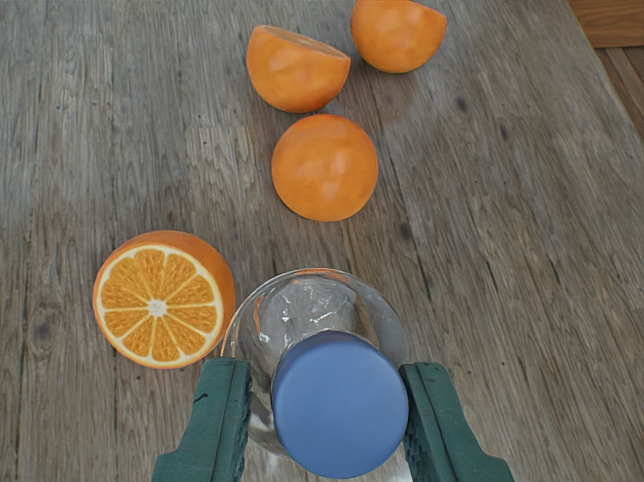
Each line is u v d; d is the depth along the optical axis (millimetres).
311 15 629
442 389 123
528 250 526
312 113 561
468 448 105
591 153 599
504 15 686
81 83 532
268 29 505
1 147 486
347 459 111
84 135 505
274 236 489
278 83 490
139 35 573
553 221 547
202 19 598
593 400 465
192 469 96
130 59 556
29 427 386
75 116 514
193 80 556
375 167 488
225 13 608
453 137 577
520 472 427
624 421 461
